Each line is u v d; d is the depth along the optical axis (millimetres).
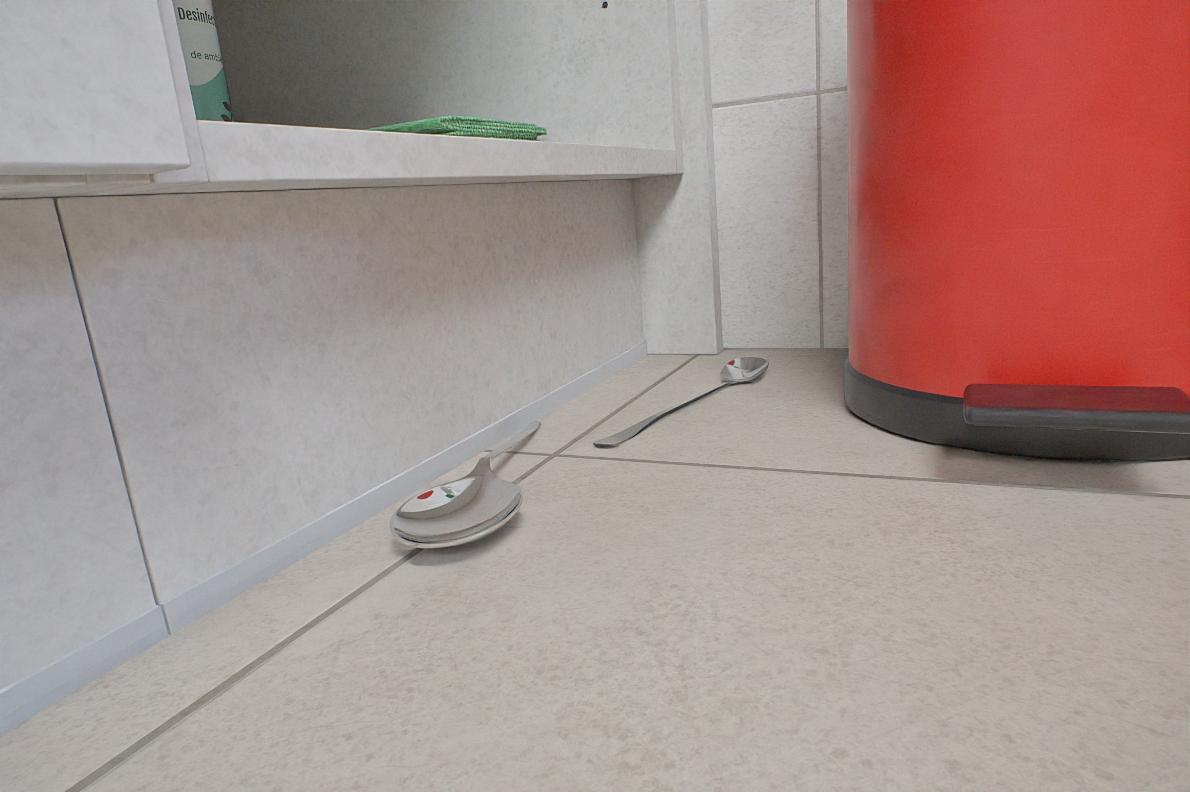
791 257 632
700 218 632
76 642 246
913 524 308
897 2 365
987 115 341
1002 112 337
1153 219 324
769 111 609
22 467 230
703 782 184
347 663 246
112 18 185
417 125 501
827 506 333
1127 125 318
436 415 412
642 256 661
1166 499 311
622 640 245
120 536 258
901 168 381
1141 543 278
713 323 651
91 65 181
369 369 364
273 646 260
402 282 384
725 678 222
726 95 620
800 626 244
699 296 650
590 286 578
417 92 687
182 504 278
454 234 422
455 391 427
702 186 625
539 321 510
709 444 427
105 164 185
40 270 233
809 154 606
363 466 362
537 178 448
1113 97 317
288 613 281
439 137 334
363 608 280
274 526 316
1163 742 183
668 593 272
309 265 329
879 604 253
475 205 439
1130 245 329
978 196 352
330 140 277
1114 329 338
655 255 656
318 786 193
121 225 255
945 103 353
